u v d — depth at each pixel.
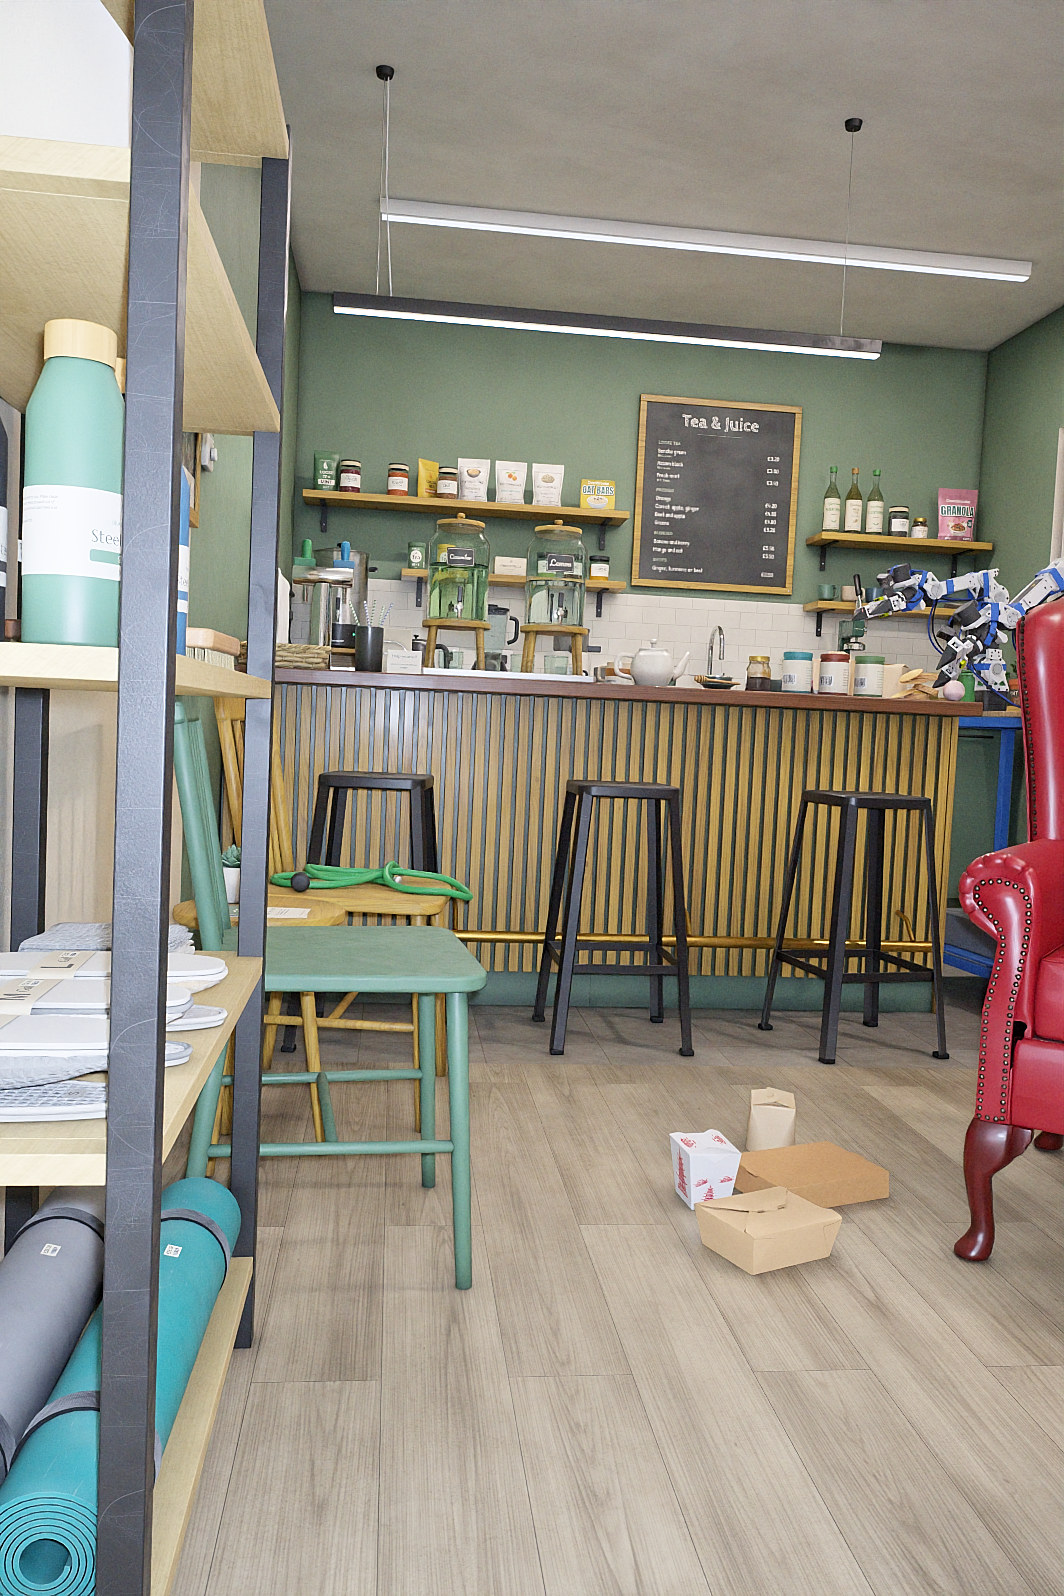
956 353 5.564
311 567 3.415
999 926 1.862
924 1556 1.201
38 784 1.458
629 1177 2.179
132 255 0.784
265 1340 1.556
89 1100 0.896
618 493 5.416
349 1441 1.348
